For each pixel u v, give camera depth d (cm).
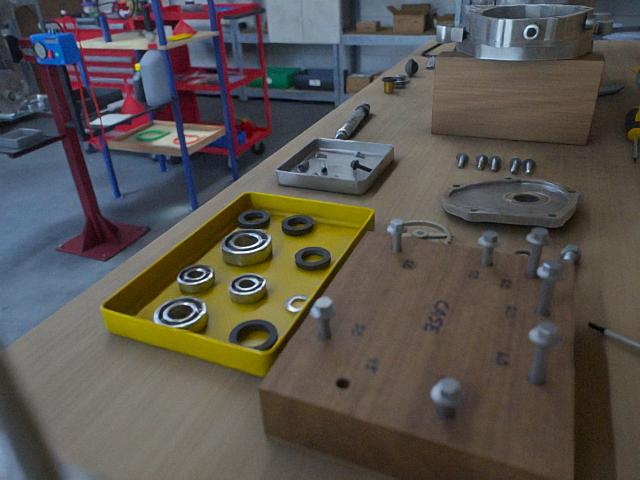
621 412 27.1
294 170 56.5
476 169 56.9
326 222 47.1
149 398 29.7
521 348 26.1
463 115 65.3
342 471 24.9
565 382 23.9
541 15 64.4
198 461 25.9
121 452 26.6
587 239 42.7
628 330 32.7
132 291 36.9
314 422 24.2
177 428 27.7
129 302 36.8
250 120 393.0
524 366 25.0
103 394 30.2
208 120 399.0
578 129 60.7
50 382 31.3
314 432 24.6
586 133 60.6
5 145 193.0
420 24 366.2
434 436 21.7
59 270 214.8
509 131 64.0
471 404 23.1
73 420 28.6
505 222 43.3
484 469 21.1
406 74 100.2
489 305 29.3
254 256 40.8
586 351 31.2
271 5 390.1
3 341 175.9
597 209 47.2
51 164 329.5
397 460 23.1
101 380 31.2
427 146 64.2
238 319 35.3
